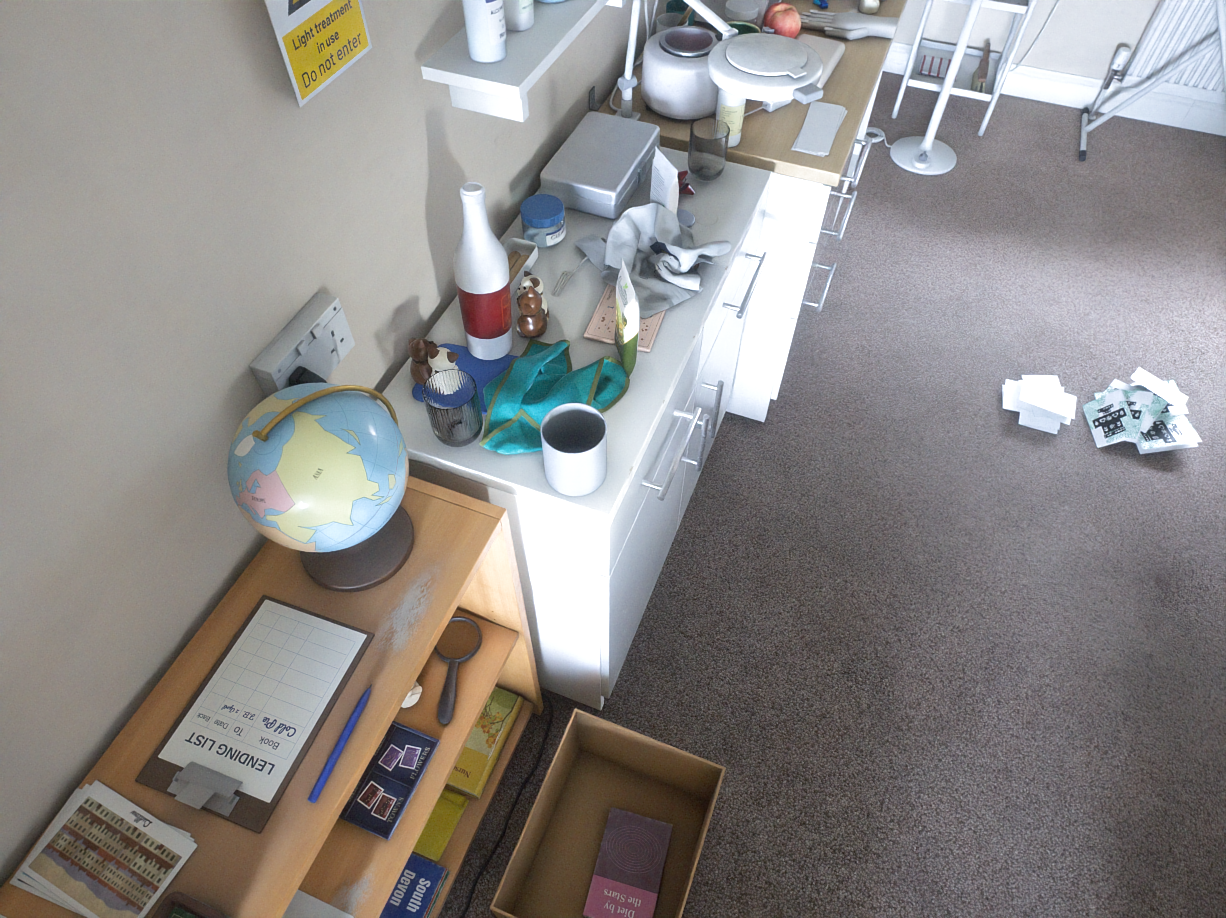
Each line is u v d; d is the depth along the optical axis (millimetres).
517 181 1515
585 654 1522
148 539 894
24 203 653
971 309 2535
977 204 2874
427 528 1085
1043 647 1840
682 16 1821
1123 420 2169
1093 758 1689
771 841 1585
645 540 1486
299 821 858
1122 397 2196
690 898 1523
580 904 1511
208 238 846
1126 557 1987
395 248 1189
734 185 1573
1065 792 1646
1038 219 2823
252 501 849
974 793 1644
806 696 1765
